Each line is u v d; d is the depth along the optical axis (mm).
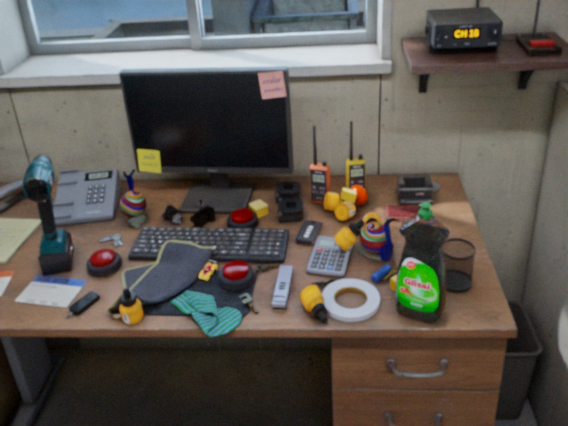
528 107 1838
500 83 1809
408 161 1951
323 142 1940
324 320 1371
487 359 1404
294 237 1693
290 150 1765
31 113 1966
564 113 1738
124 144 1995
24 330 1438
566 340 1750
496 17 1566
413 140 1916
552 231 1849
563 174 1753
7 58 1926
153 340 2396
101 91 1912
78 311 1460
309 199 1865
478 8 1654
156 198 1932
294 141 1946
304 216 1783
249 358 2364
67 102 1939
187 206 1847
